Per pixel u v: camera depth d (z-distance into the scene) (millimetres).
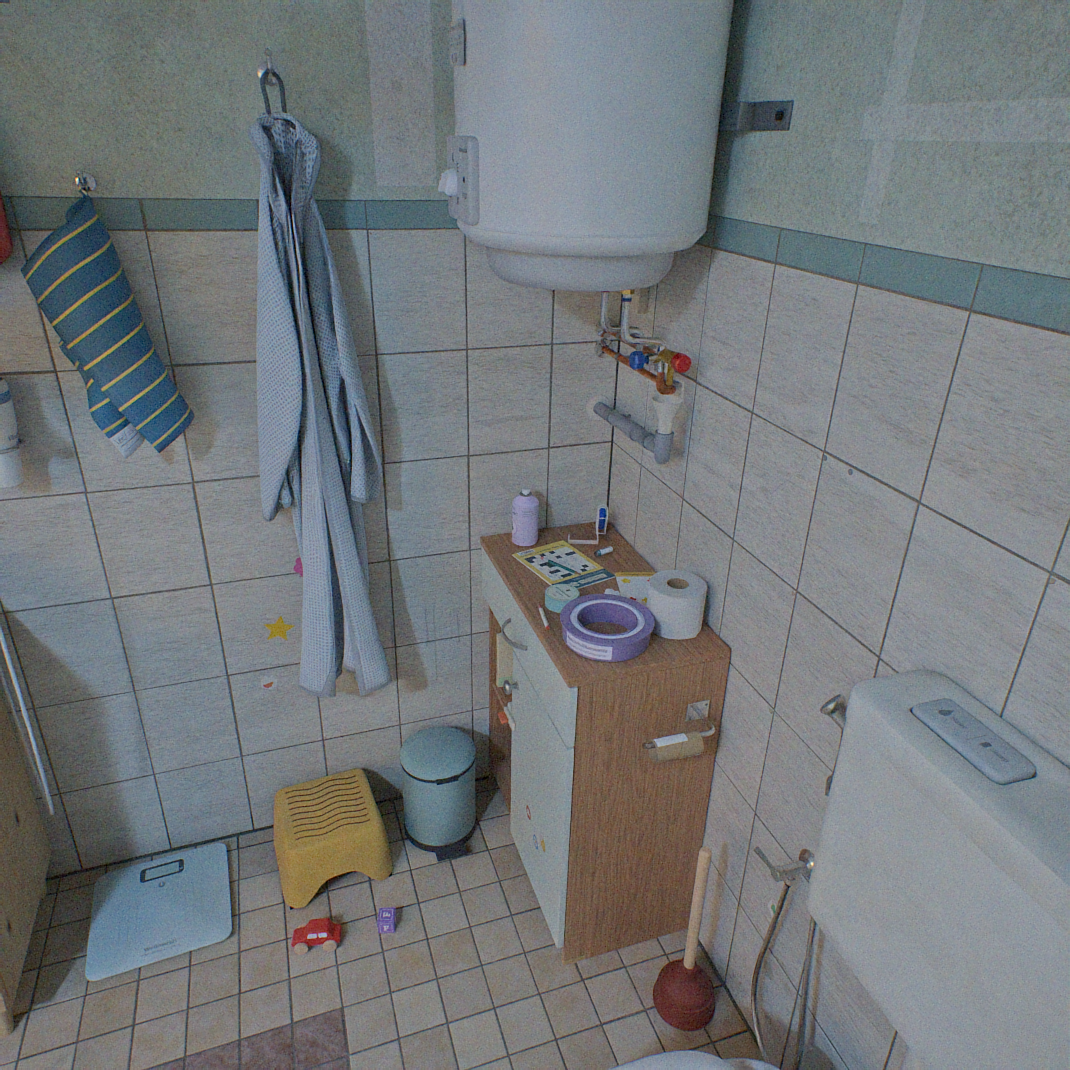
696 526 1691
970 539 1034
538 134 1221
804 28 1210
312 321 1637
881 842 1043
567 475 2045
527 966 1872
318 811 2049
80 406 1623
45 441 1631
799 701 1424
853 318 1181
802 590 1375
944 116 996
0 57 1366
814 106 1207
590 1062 1689
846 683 1298
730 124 1350
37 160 1437
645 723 1624
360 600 1813
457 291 1759
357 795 2099
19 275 1499
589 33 1152
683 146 1260
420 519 1966
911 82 1038
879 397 1151
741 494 1514
